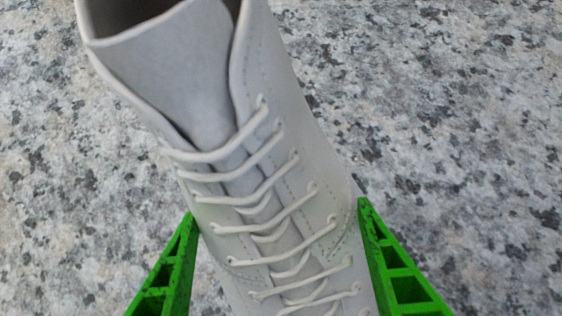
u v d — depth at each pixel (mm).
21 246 303
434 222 280
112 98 350
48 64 373
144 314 142
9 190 323
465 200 284
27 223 310
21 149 338
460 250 271
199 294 276
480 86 319
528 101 310
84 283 286
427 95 321
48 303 283
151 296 141
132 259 290
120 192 313
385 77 331
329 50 348
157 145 326
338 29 356
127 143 330
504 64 325
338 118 320
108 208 308
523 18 342
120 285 283
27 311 282
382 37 348
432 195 288
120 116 341
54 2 406
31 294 287
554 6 344
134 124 337
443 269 267
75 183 320
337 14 363
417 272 138
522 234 271
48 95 358
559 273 258
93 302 280
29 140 341
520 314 251
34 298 285
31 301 285
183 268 153
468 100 315
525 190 283
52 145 336
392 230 281
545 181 284
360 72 336
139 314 139
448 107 315
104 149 330
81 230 303
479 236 273
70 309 280
